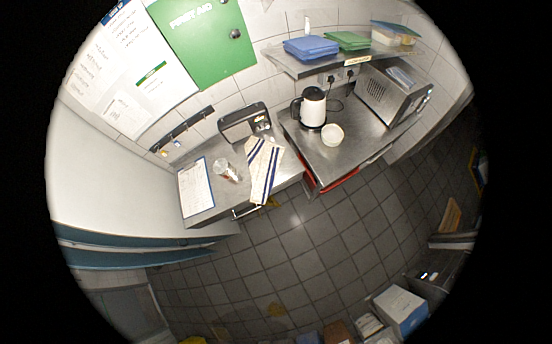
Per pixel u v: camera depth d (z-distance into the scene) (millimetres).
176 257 876
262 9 313
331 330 740
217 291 1270
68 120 162
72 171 181
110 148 401
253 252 1406
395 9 270
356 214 1320
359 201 1362
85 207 206
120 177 424
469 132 951
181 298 1262
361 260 1111
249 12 312
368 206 1314
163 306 1206
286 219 1478
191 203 685
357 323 737
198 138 744
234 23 262
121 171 440
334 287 1066
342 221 1332
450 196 922
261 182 641
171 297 1275
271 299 1147
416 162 1297
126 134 452
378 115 720
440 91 412
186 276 1397
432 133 647
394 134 663
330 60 353
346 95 813
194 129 679
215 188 693
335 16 377
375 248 1116
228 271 1360
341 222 1331
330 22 407
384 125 701
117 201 365
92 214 227
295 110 875
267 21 364
